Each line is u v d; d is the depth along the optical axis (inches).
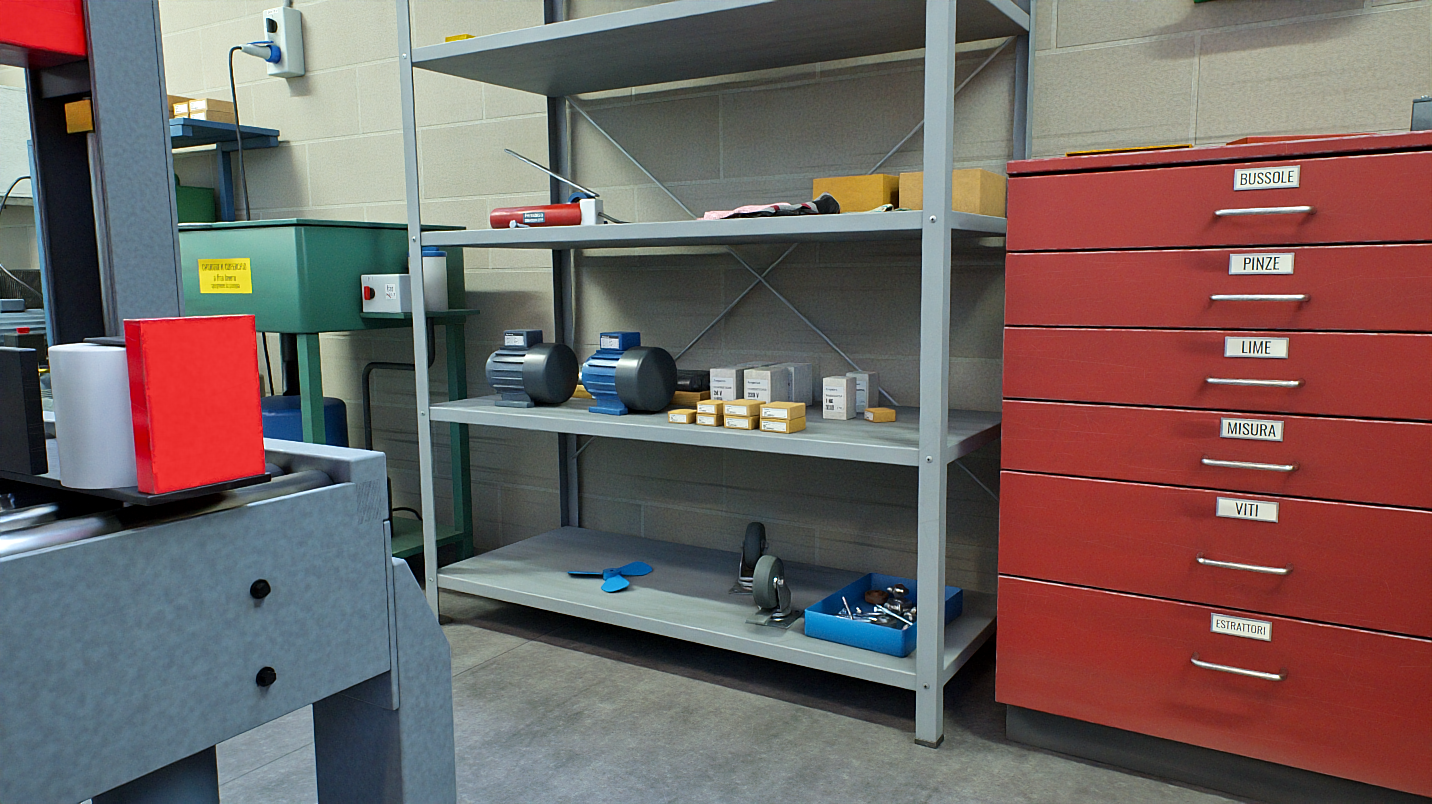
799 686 75.32
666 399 81.07
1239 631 56.43
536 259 105.18
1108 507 59.41
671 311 96.96
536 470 108.59
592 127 99.42
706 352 95.39
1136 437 58.15
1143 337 57.34
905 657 68.42
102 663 20.94
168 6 133.39
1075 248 58.74
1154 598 58.73
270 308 90.29
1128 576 59.27
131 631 21.40
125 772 21.49
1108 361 58.48
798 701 72.70
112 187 32.79
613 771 62.84
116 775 21.33
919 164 82.40
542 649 83.35
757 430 71.79
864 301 86.31
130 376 21.09
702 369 95.84
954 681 75.97
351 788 29.32
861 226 64.00
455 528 106.88
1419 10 64.36
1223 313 55.09
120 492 21.54
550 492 107.89
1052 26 75.84
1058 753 64.63
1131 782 60.98
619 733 67.99
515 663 80.43
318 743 29.92
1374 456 52.23
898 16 69.67
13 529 20.30
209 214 129.26
